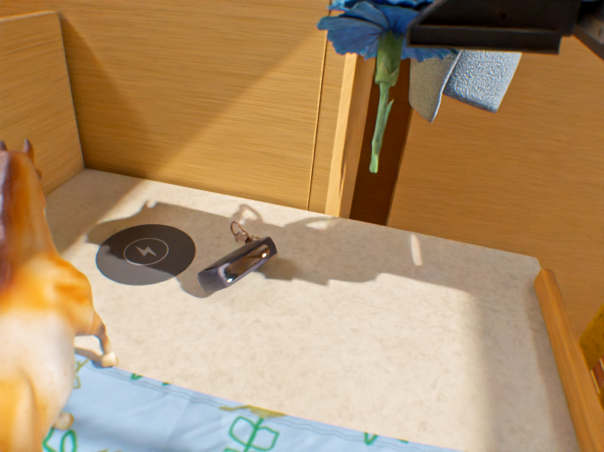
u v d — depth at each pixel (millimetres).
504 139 902
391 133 1072
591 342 659
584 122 855
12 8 417
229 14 375
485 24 187
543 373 303
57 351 157
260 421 257
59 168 461
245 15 373
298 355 304
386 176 1140
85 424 241
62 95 439
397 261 404
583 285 1097
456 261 412
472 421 267
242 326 322
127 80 435
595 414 250
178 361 289
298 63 387
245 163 458
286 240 416
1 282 157
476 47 193
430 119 469
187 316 324
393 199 1019
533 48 188
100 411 249
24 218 176
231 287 356
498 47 192
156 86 431
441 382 292
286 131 427
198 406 261
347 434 254
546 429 264
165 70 419
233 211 450
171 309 328
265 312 336
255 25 376
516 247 1054
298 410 267
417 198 1010
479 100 459
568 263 1062
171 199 459
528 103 851
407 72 981
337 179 534
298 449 244
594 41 181
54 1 403
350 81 452
